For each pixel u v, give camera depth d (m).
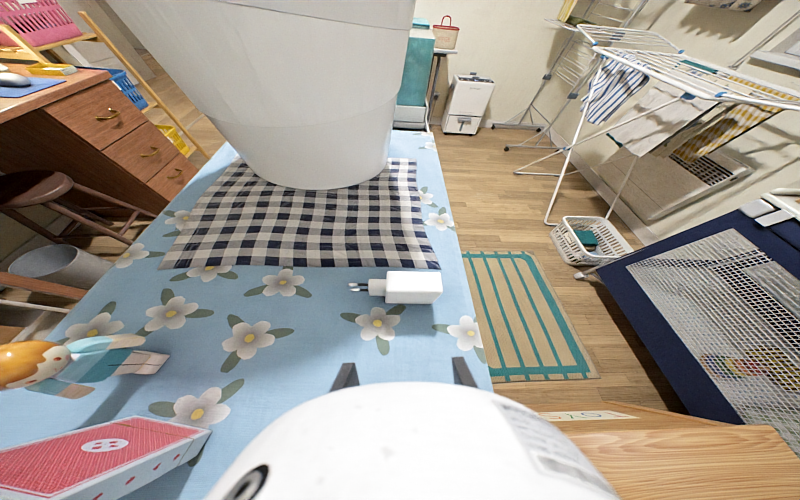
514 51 1.882
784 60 0.991
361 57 0.188
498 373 0.970
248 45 0.160
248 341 0.197
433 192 0.344
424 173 0.374
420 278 0.194
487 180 1.870
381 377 0.187
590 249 1.422
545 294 1.229
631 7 1.649
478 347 0.208
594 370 1.005
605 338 1.104
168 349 0.188
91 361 0.140
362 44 0.181
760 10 1.084
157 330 0.197
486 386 0.189
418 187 0.349
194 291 0.221
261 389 0.176
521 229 1.537
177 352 0.188
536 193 1.805
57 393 0.129
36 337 0.909
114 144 0.971
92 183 1.093
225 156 0.364
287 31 0.156
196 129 2.045
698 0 1.203
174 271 0.233
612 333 1.123
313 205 0.307
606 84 1.151
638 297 0.989
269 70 0.176
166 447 0.128
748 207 0.692
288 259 0.250
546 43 1.836
